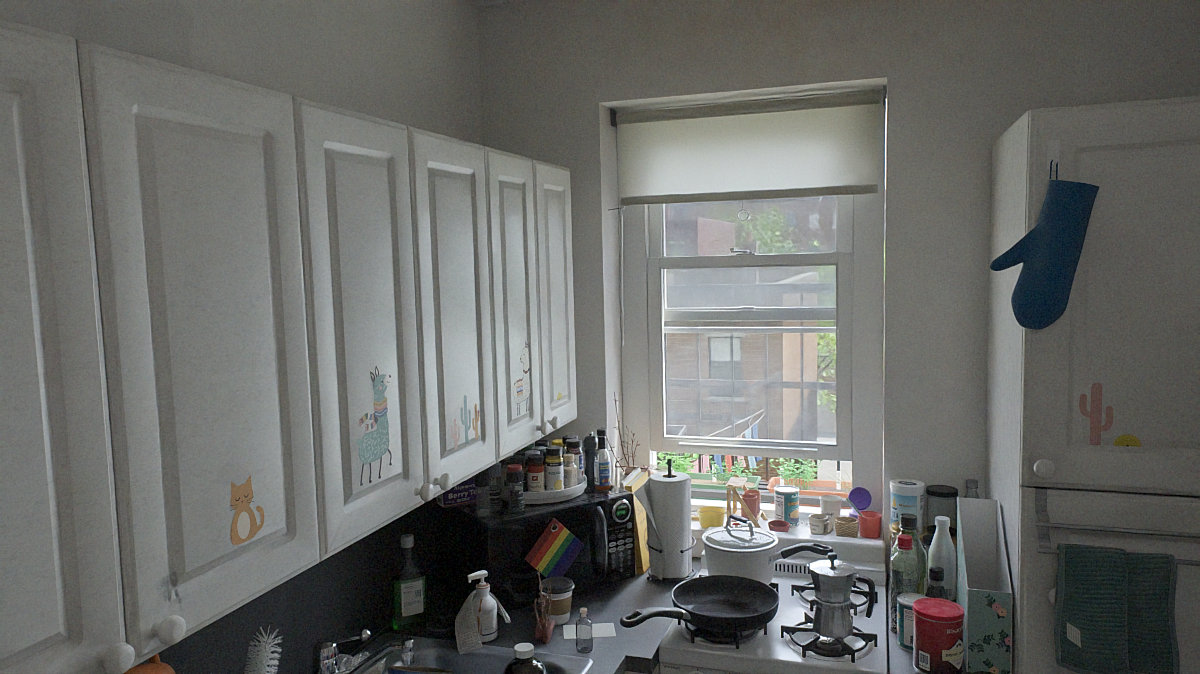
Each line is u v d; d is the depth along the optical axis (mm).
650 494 2470
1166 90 2154
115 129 1044
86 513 1010
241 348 1247
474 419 1962
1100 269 1697
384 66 2196
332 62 1989
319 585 1942
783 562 2444
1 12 1254
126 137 1059
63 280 980
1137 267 1677
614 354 2774
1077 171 1697
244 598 1259
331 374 1450
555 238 2445
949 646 1863
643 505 2403
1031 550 1787
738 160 2626
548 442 2546
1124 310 1691
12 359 924
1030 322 1697
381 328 1594
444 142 1820
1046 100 2236
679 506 2413
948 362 2371
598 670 1943
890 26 2333
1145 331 1684
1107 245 1689
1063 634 1713
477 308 1985
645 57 2548
